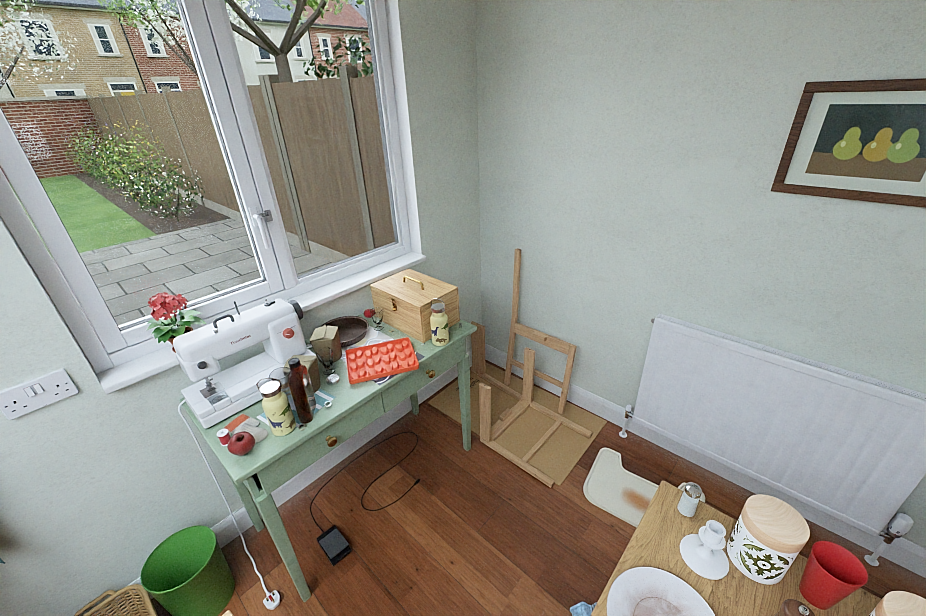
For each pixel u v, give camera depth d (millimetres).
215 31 1198
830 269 1312
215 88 1243
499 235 2224
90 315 1181
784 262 1389
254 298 1529
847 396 1346
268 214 1459
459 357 1710
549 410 2222
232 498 1627
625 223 1716
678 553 847
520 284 2256
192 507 1511
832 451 1437
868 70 1097
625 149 1602
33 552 1185
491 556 1572
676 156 1490
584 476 1876
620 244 1767
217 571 1388
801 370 1404
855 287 1287
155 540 1444
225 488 1590
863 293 1279
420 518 1723
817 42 1141
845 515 1489
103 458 1247
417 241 1999
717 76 1321
